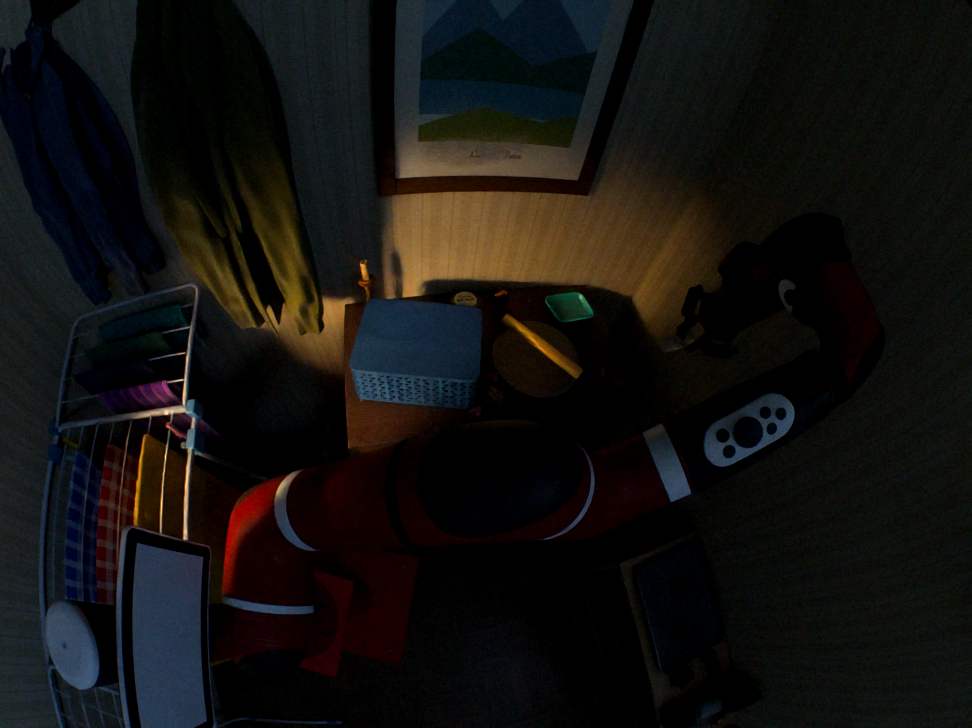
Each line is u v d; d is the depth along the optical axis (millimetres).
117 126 293
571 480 250
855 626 344
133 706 120
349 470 321
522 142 593
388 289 882
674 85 501
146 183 423
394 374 665
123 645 148
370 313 731
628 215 817
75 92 176
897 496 324
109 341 592
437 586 1240
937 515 229
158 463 538
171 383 595
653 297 1030
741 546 730
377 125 497
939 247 212
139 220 437
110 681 112
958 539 171
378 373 664
